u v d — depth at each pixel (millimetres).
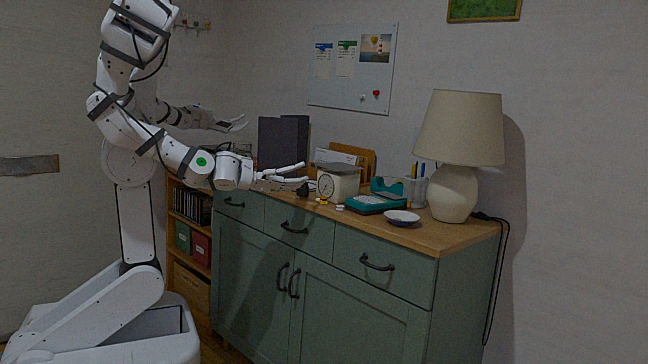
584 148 1240
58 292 2102
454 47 1485
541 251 1351
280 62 2121
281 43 2102
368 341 1345
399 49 1639
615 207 1202
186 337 1490
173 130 2334
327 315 1464
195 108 1973
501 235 1359
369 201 1386
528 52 1320
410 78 1618
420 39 1573
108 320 1403
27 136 1882
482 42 1416
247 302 1797
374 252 1282
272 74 2172
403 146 1670
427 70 1565
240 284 1821
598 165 1220
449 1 1467
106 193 2161
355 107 1806
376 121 1748
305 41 1986
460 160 1216
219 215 1868
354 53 1781
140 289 1423
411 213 1333
